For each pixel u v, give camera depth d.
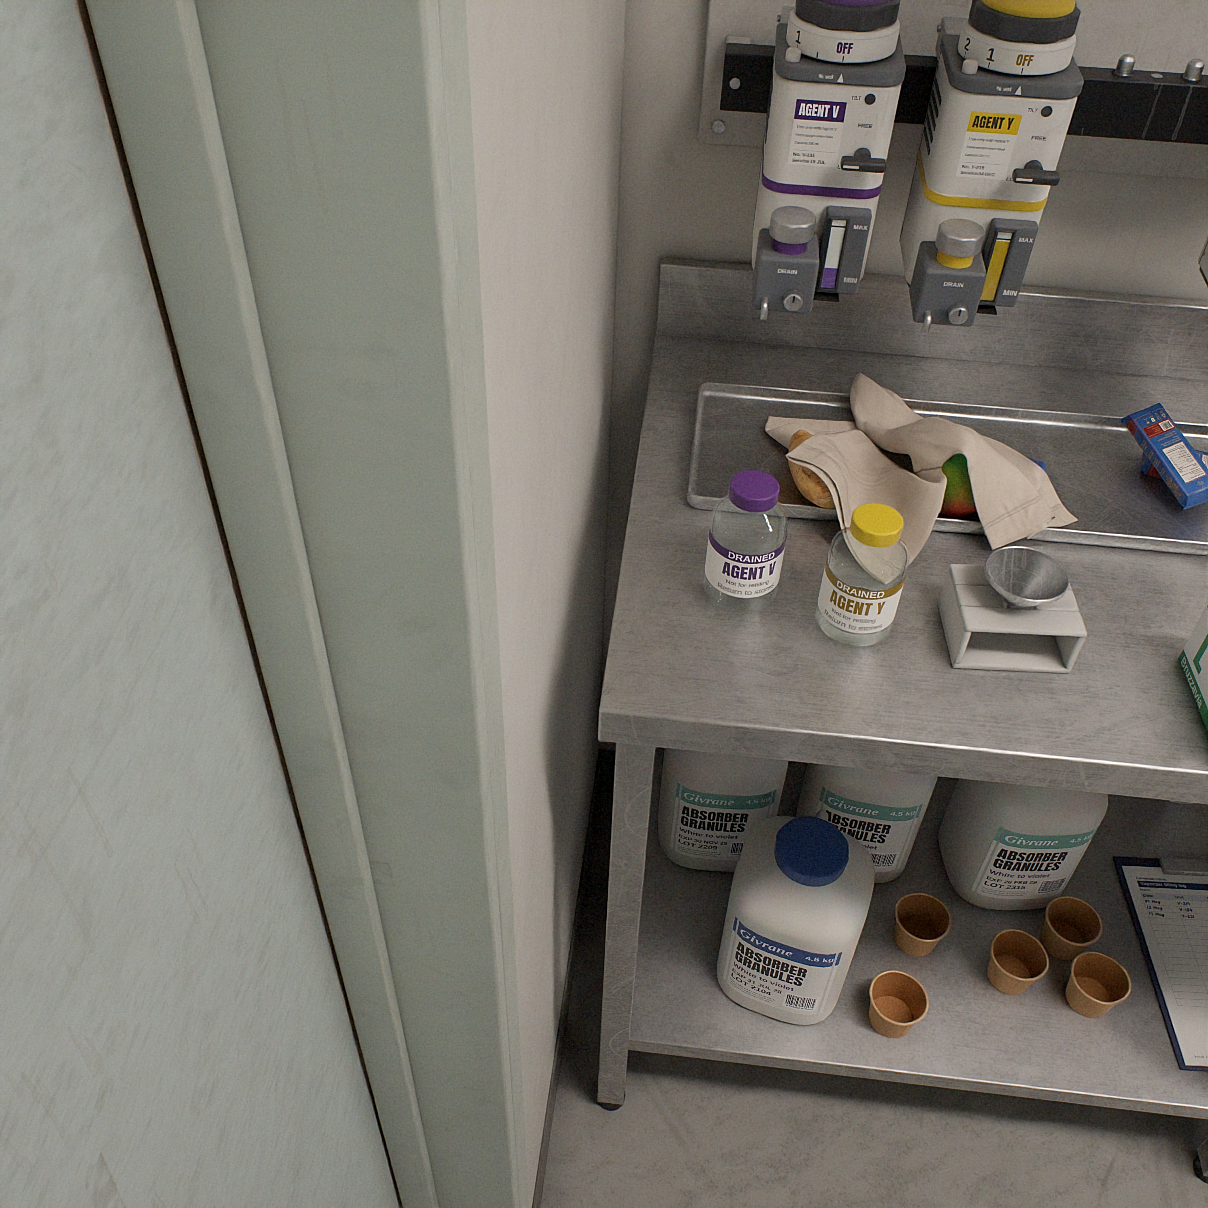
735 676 0.985
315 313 0.431
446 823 0.649
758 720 0.951
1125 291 1.288
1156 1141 1.607
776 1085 1.648
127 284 0.400
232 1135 0.591
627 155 1.244
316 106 0.377
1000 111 0.974
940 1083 1.471
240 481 0.476
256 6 0.357
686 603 1.047
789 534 1.118
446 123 0.397
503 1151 0.971
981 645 1.011
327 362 0.445
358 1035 0.821
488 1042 0.833
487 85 0.515
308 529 0.506
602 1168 1.562
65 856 0.395
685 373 1.311
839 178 1.029
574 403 1.016
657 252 1.317
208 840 0.521
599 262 1.120
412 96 0.371
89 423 0.384
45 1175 0.403
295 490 0.492
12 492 0.344
